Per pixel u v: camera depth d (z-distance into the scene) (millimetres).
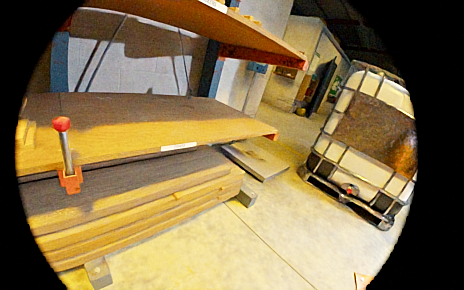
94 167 708
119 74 991
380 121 1207
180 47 1150
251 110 2076
